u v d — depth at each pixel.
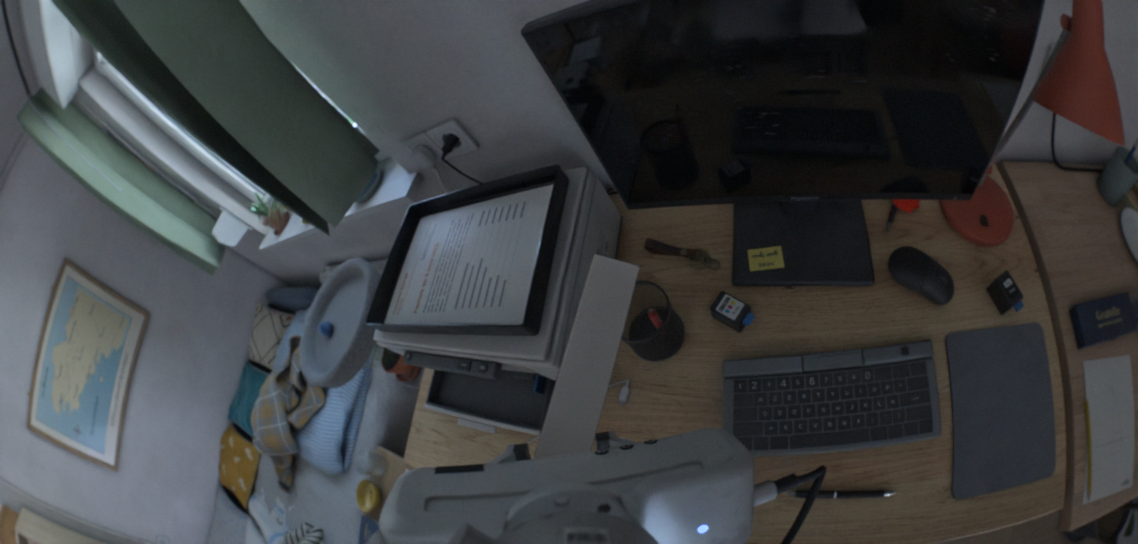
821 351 0.423
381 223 1.004
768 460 0.389
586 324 0.256
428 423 0.622
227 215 1.097
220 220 1.066
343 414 1.081
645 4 0.255
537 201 0.531
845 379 0.380
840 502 0.325
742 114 0.336
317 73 0.504
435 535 0.127
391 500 0.152
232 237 1.123
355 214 0.829
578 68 0.329
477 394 0.591
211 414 1.330
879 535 0.281
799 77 0.277
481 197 0.599
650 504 0.137
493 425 0.522
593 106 0.371
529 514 0.140
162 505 0.827
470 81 0.525
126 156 0.650
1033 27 0.114
